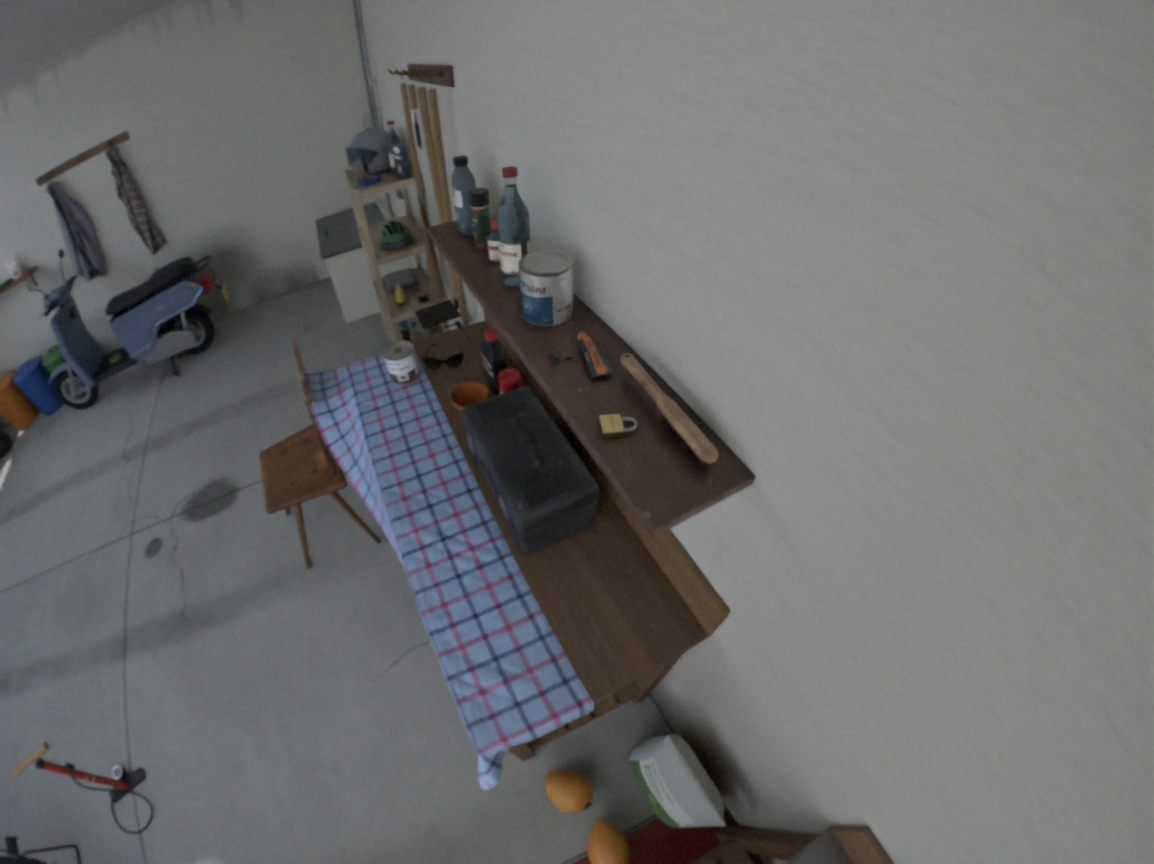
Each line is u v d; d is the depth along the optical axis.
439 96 1.393
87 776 0.999
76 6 0.948
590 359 0.851
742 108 0.443
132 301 2.524
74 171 2.102
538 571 1.105
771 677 0.818
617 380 0.840
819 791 0.745
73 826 0.978
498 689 0.912
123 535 2.070
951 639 0.412
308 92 2.762
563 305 0.932
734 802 1.207
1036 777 0.290
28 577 1.795
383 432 1.418
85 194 2.268
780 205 0.464
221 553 2.039
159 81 2.091
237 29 2.149
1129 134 0.126
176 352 2.970
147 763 1.289
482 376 1.587
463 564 1.117
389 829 1.282
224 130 2.624
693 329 0.709
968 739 0.393
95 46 1.614
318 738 1.493
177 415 2.748
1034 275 0.244
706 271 0.629
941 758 0.438
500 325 0.965
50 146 1.855
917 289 0.354
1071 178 0.184
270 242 3.441
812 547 0.617
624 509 1.188
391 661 1.733
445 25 1.096
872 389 0.446
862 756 0.601
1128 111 0.118
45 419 2.795
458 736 1.540
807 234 0.449
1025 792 0.302
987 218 0.264
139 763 1.279
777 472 0.642
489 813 1.346
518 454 1.119
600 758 1.484
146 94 2.096
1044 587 0.293
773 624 0.765
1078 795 0.230
